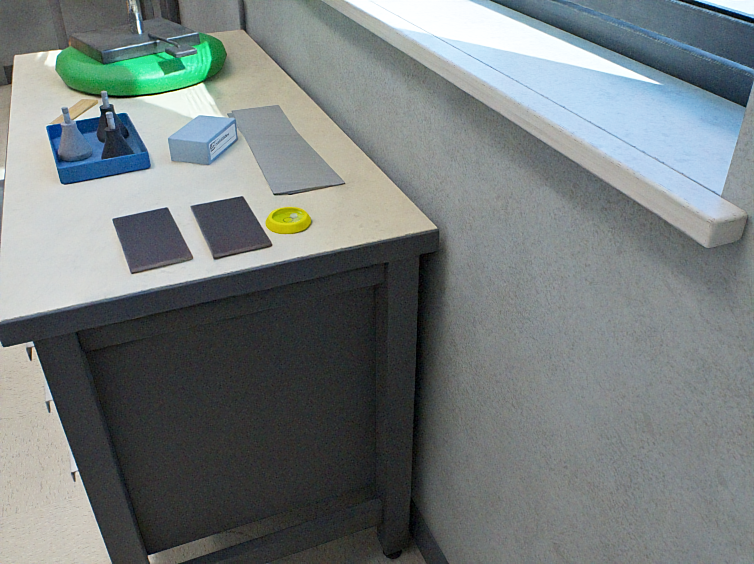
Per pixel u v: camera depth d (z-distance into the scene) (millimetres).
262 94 1440
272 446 1175
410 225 990
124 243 935
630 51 835
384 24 967
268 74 1548
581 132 637
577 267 729
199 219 987
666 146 612
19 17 3730
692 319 590
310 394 1147
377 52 1099
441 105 936
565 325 772
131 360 981
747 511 575
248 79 1520
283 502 1259
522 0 1014
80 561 1395
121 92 1409
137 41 1451
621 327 682
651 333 643
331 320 1084
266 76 1537
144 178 1114
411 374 1142
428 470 1288
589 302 722
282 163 1146
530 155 766
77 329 846
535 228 787
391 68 1063
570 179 708
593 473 781
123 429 1037
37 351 862
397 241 966
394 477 1264
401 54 1019
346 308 1084
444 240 1017
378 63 1105
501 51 853
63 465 1603
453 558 1262
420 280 1133
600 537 794
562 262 752
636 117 671
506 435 962
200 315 943
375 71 1123
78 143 1153
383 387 1155
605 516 775
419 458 1320
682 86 752
